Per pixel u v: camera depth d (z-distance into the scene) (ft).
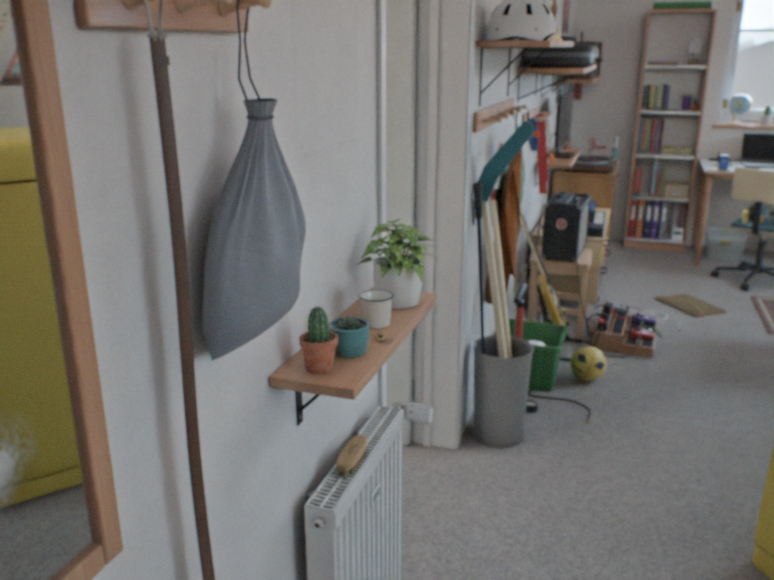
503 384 9.772
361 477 5.268
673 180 19.854
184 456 3.630
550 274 14.974
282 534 4.857
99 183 2.855
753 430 10.594
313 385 4.320
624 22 19.253
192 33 3.333
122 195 2.990
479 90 9.200
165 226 3.288
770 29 18.755
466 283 9.681
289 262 3.834
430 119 8.772
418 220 9.250
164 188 3.253
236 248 3.411
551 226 13.383
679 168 19.802
